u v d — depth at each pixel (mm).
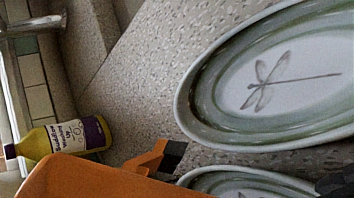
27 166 383
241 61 145
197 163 190
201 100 167
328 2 113
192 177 179
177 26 188
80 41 362
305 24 122
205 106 166
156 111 221
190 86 168
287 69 129
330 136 112
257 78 139
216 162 176
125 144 284
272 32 130
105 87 307
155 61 213
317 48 120
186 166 201
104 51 295
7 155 311
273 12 122
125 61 255
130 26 240
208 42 167
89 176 103
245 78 144
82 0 336
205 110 166
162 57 205
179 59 189
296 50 126
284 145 125
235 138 149
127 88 259
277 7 121
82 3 337
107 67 293
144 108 237
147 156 110
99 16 305
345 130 109
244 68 144
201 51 172
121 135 289
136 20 230
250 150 138
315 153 131
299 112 127
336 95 117
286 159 141
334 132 112
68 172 111
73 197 97
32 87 450
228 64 150
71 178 107
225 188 167
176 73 193
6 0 503
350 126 108
